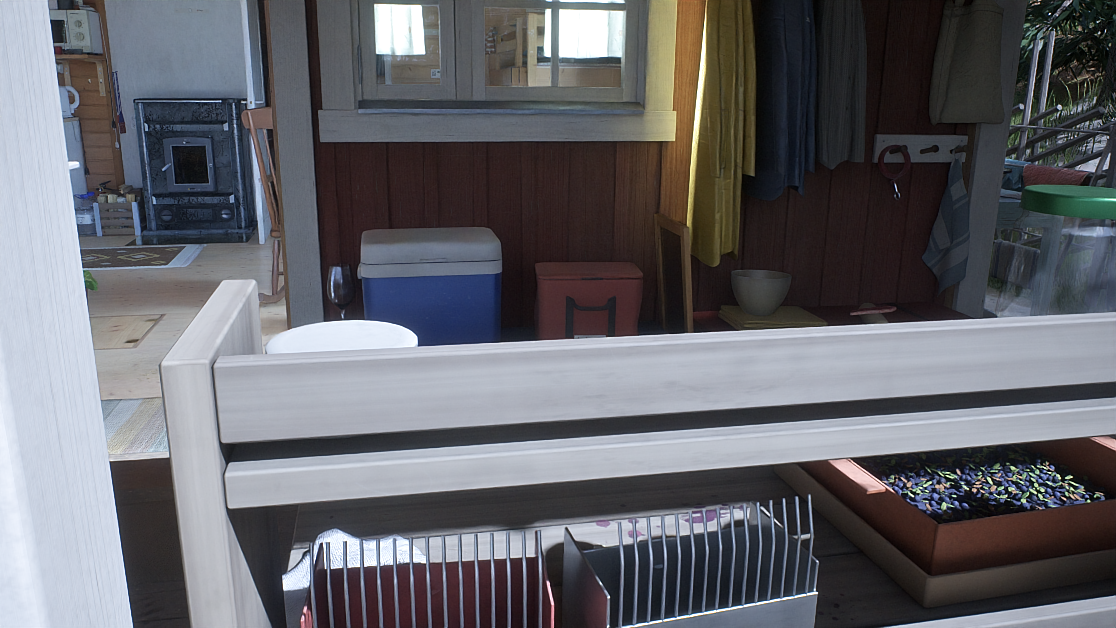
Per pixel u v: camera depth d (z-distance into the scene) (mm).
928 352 408
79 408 322
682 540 572
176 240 6495
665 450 393
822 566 812
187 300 4743
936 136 2796
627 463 391
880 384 407
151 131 6566
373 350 361
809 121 2421
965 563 763
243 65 6963
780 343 390
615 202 2650
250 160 7133
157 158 6625
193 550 360
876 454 417
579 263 2508
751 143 2420
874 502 833
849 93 2456
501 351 365
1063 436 438
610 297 2387
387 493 371
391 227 2544
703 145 2491
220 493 356
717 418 418
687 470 398
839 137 2500
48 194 300
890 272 2925
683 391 387
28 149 284
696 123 2542
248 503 359
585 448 385
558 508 918
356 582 532
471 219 2586
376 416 361
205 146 6648
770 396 397
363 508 913
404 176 2512
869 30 2684
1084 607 478
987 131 2826
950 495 905
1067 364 427
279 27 2313
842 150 2501
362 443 385
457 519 893
